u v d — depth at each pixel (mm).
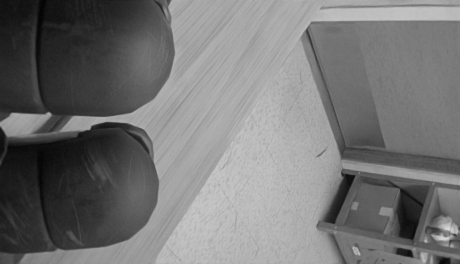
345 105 2425
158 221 223
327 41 2177
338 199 2650
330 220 2579
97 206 67
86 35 58
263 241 2003
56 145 70
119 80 61
